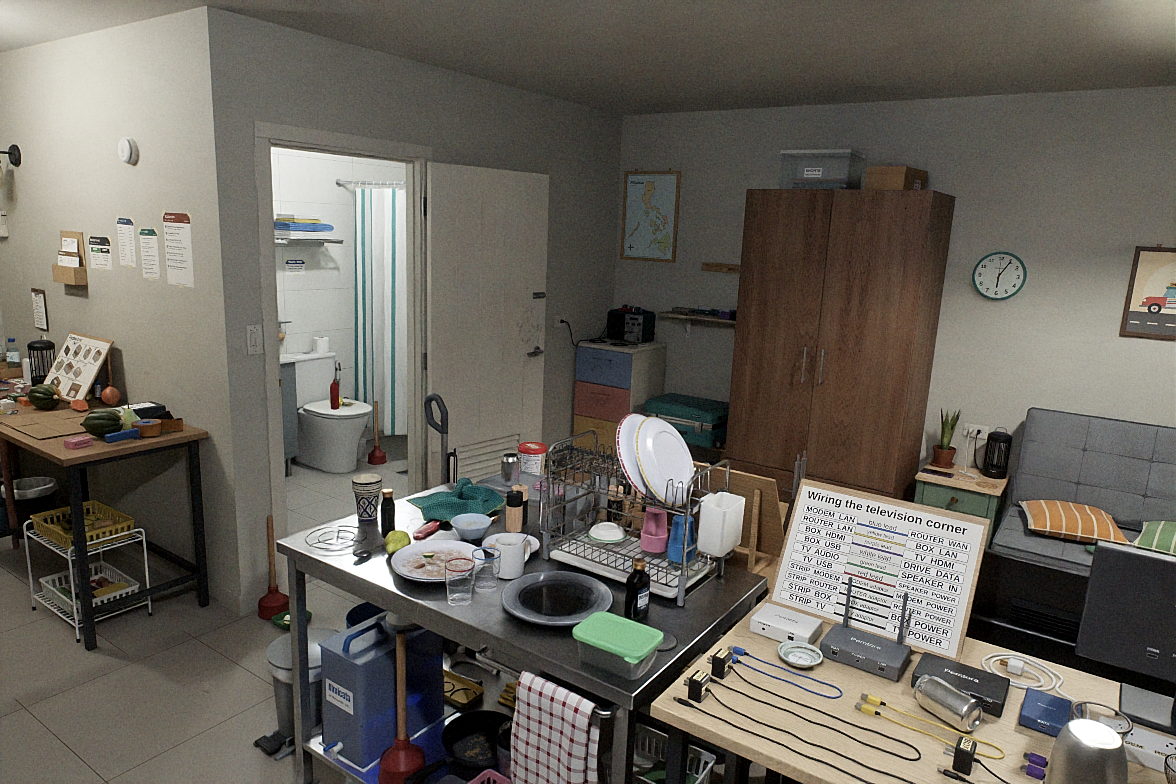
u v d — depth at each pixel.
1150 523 3.438
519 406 4.466
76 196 3.665
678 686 1.582
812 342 4.058
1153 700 1.582
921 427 4.274
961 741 1.369
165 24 3.020
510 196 4.147
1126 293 3.721
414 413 4.068
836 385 4.019
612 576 2.016
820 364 4.051
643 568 1.832
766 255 4.130
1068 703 1.532
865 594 1.812
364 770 2.215
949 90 3.837
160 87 3.108
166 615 3.335
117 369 3.690
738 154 4.727
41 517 3.268
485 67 3.757
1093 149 3.711
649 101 4.544
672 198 5.017
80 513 2.938
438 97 3.821
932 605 1.737
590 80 3.974
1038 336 3.959
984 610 1.932
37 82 3.719
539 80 4.034
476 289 4.088
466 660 2.783
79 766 2.414
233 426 3.194
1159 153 3.571
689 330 5.096
